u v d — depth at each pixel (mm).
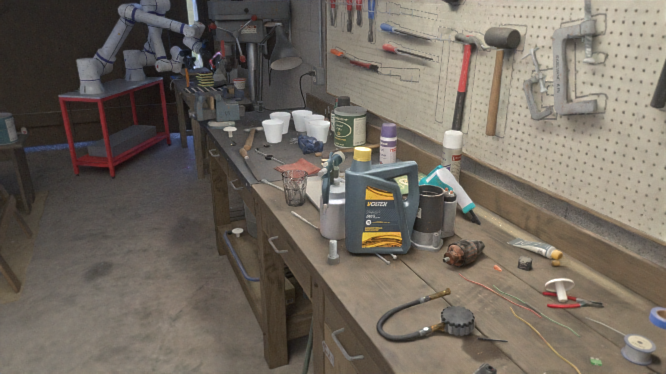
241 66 4431
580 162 1325
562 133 1366
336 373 1378
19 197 4042
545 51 1379
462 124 1759
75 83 5201
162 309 2633
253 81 3309
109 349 2342
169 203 3944
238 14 3243
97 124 5417
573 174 1352
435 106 1893
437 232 1402
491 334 1062
